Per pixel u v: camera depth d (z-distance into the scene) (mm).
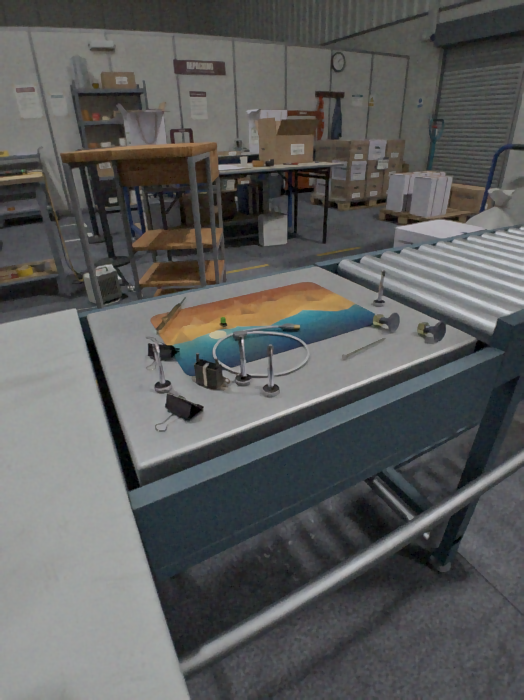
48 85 5143
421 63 7418
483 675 770
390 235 4150
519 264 936
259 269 3211
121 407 472
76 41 5068
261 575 987
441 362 578
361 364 544
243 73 6294
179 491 372
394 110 8015
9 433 435
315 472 471
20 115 5142
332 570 376
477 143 6863
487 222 1868
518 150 2049
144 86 5324
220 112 6403
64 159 1376
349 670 794
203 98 6173
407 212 4558
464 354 603
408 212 4557
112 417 639
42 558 301
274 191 6725
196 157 1461
